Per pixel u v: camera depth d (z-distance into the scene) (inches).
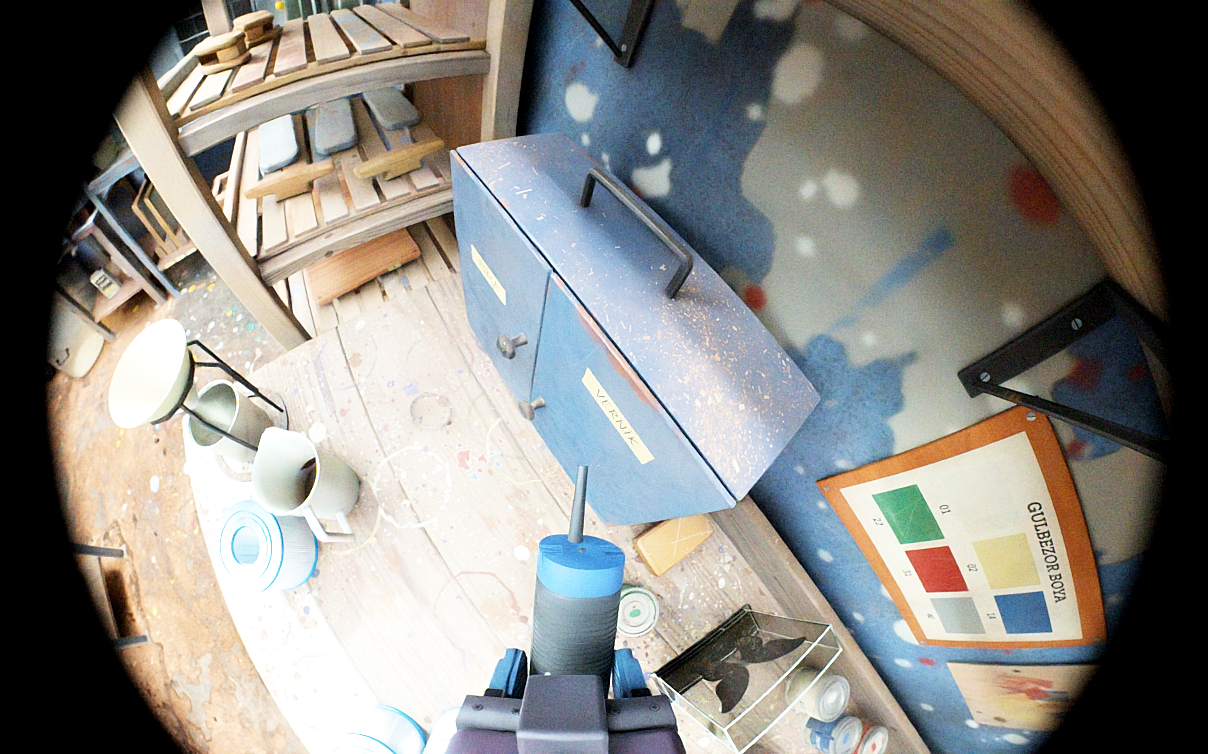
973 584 8.19
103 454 21.22
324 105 19.66
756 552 16.76
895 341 8.93
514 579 14.68
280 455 10.85
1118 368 3.08
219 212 9.16
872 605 13.83
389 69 10.27
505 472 16.99
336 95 9.58
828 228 9.13
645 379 7.86
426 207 18.83
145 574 19.30
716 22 7.58
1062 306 4.18
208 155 37.55
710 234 12.99
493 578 14.43
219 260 10.16
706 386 8.21
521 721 3.15
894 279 8.14
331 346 16.81
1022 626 6.14
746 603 16.87
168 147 4.91
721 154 10.63
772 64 7.36
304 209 15.12
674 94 10.50
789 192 9.53
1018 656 6.35
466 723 3.55
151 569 20.31
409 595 12.81
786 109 7.98
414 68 11.01
